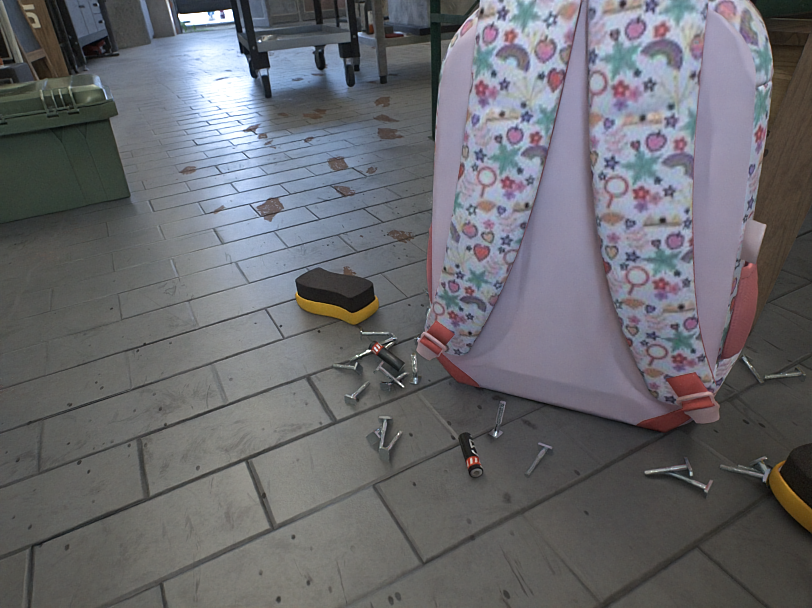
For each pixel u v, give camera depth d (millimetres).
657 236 428
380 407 628
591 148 429
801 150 593
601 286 505
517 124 442
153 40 6859
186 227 1170
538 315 551
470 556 459
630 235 437
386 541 478
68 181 1301
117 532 507
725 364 512
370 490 527
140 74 3724
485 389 641
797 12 1020
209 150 1743
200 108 2409
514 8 419
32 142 1232
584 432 571
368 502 515
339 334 766
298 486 538
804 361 641
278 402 650
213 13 11003
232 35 6522
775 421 563
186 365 730
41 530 516
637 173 415
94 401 684
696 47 373
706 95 396
